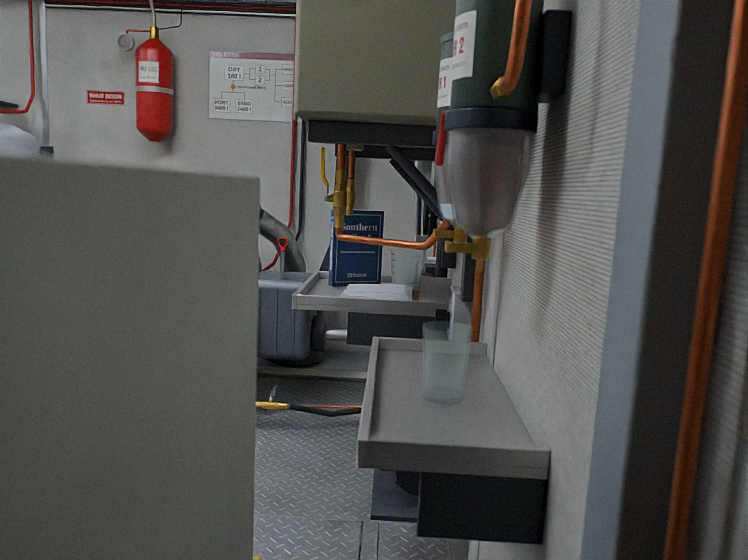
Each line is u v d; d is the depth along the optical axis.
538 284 0.765
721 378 0.337
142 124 3.049
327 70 1.107
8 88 3.229
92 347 0.240
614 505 0.377
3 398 0.185
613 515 0.377
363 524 1.650
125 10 3.150
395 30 1.093
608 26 0.554
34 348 0.200
